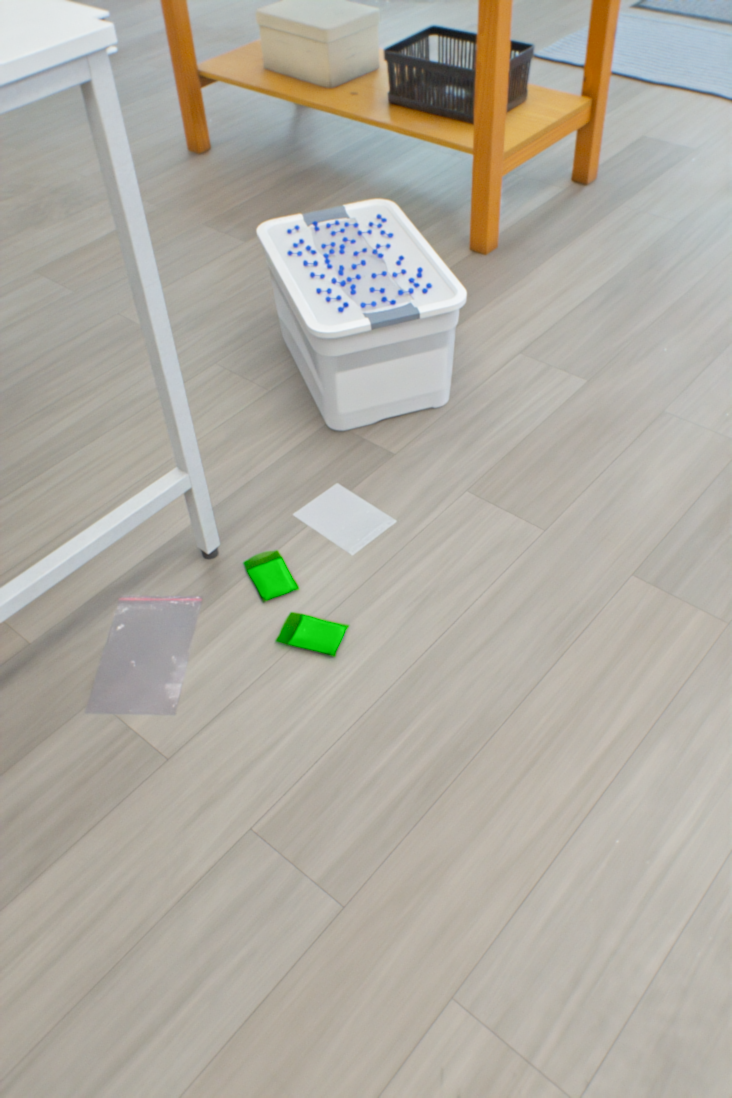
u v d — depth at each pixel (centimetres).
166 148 301.7
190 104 286.1
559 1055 110.3
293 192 274.7
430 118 247.8
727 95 307.1
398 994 116.0
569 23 368.0
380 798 135.0
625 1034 111.5
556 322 219.6
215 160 293.3
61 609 163.7
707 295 224.7
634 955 117.9
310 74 268.4
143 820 134.4
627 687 146.4
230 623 159.6
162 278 243.1
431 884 125.6
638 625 155.0
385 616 159.0
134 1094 109.6
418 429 194.1
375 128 304.8
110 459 192.1
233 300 233.7
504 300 227.5
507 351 212.3
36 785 139.3
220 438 195.2
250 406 202.5
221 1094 109.1
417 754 139.8
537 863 127.0
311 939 121.3
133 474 188.4
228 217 265.5
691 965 116.7
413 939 120.6
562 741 140.2
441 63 237.4
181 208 270.9
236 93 332.6
